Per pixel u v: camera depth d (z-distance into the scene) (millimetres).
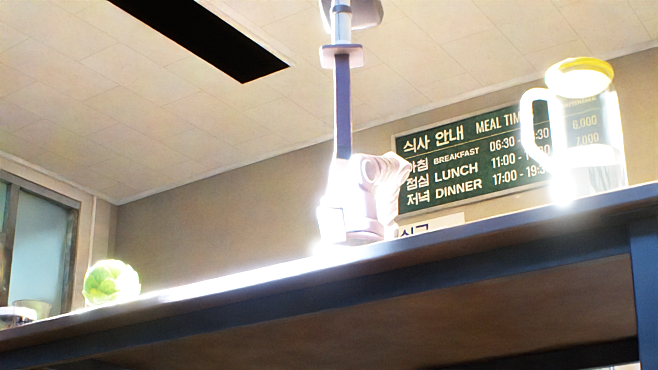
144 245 6104
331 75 4753
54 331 1749
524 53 4488
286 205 5465
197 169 5865
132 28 4342
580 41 4357
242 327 1544
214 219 5782
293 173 5489
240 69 4657
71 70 4706
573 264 1226
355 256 1369
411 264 1367
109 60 4618
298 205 5412
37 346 1839
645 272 1148
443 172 4865
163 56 4587
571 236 1231
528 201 4549
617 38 4311
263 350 1866
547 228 1221
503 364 1915
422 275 1357
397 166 1871
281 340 1790
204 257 5759
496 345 1811
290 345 1826
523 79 4685
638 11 4082
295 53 4555
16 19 4246
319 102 5028
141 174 5939
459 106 4910
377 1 1495
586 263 1221
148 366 2014
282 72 4732
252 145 5538
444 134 4913
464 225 1272
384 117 5159
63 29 4339
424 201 4895
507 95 4749
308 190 5393
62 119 5220
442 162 4882
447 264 1336
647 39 4301
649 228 1157
